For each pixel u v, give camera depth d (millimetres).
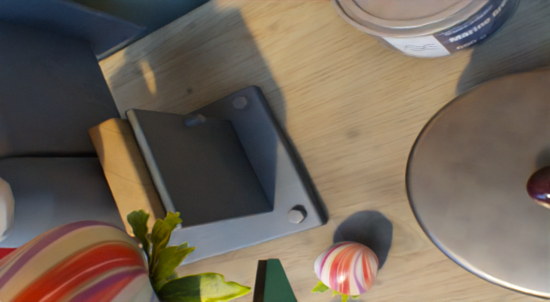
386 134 364
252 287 408
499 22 318
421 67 355
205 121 377
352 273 329
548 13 321
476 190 241
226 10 431
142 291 93
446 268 342
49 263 89
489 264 237
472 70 340
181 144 336
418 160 253
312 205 376
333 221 379
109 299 87
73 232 96
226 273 419
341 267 331
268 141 394
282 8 407
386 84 366
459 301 337
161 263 102
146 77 468
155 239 104
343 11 310
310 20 395
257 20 417
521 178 232
